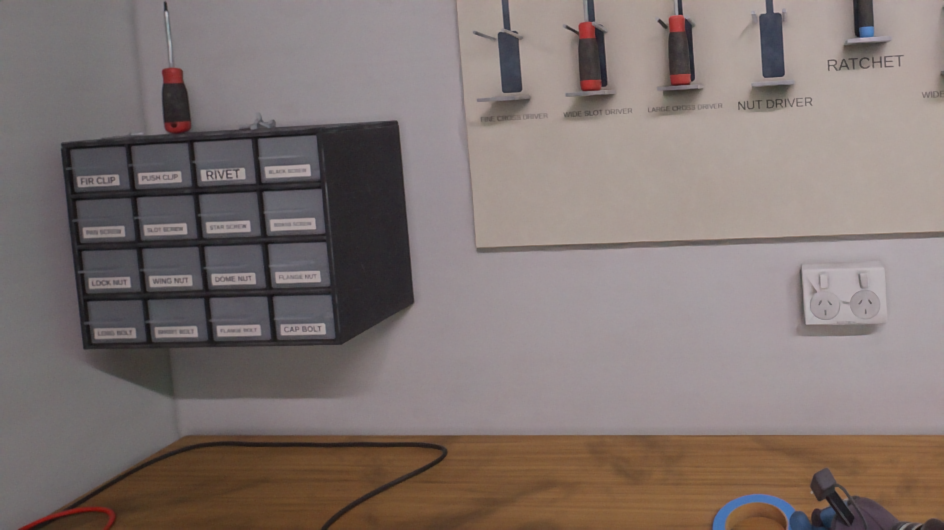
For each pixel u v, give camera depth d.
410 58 0.957
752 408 0.930
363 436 0.987
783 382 0.923
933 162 0.866
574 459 0.889
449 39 0.948
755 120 0.889
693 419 0.940
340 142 0.834
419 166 0.965
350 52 0.966
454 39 0.948
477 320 0.968
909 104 0.865
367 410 0.996
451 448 0.937
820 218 0.887
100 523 0.811
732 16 0.885
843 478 0.810
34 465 0.842
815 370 0.917
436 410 0.984
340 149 0.833
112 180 0.837
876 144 0.873
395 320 0.983
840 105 0.875
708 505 0.773
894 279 0.898
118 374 0.950
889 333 0.902
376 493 0.828
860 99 0.872
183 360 1.026
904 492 0.775
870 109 0.871
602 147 0.915
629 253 0.937
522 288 0.958
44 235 0.867
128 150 0.834
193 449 0.979
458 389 0.978
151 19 0.999
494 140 0.932
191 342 0.844
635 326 0.942
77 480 0.890
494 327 0.966
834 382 0.915
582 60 0.870
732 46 0.887
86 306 0.856
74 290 0.899
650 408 0.947
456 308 0.971
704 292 0.928
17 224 0.838
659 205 0.911
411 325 0.980
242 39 0.984
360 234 0.862
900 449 0.865
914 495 0.768
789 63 0.880
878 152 0.873
